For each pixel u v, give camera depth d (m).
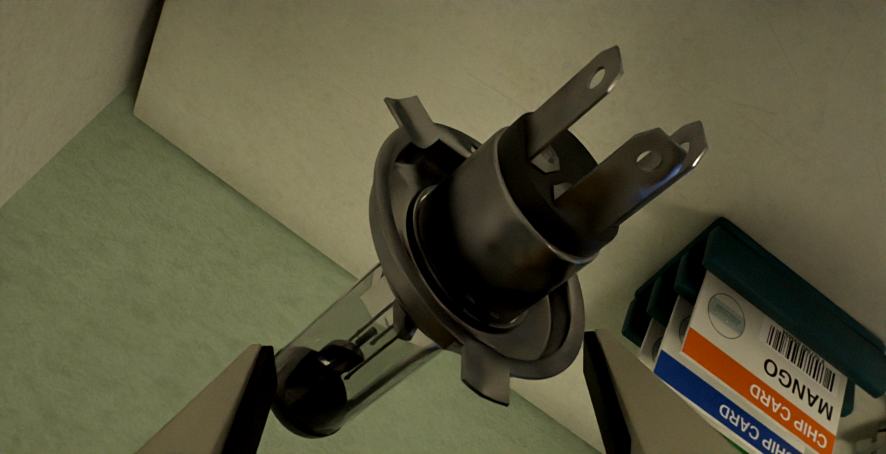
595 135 0.405
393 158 0.133
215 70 0.467
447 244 0.129
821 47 0.341
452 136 0.148
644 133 0.113
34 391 0.413
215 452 0.120
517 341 0.139
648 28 0.363
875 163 0.361
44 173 0.474
